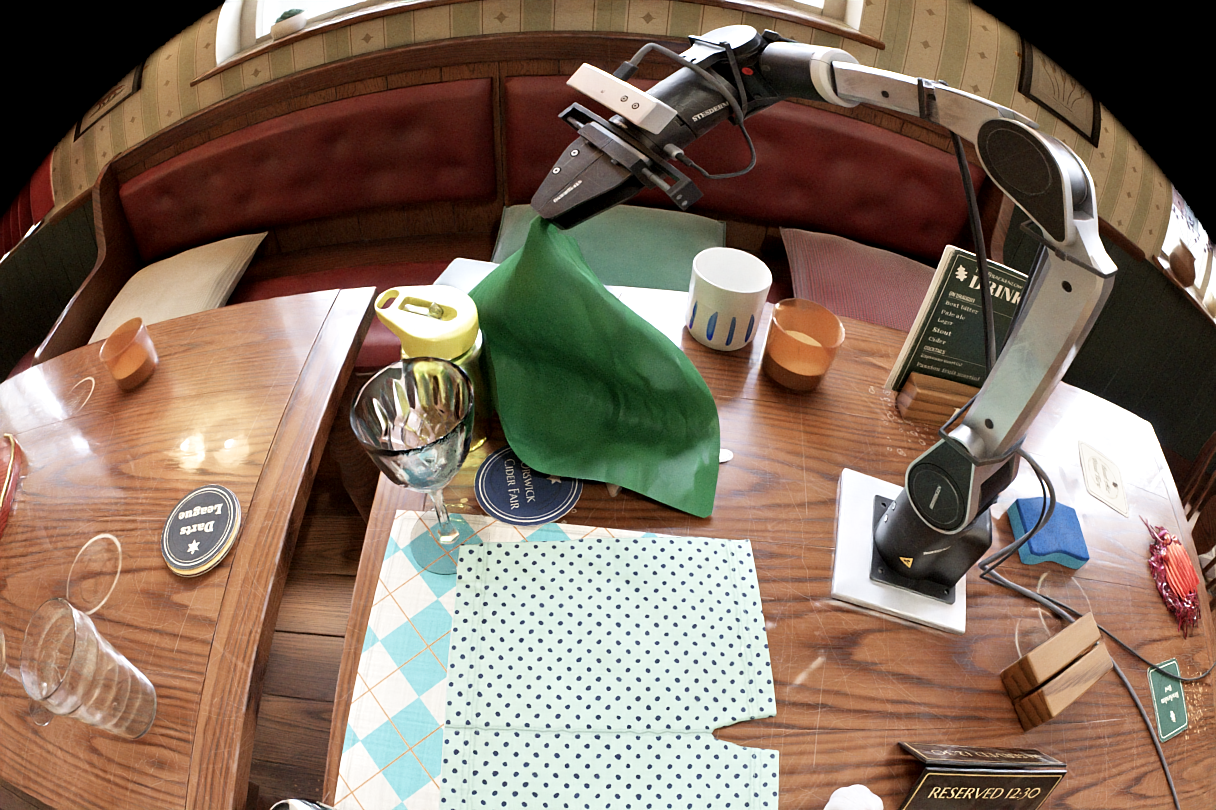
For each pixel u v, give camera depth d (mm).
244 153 878
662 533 572
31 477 589
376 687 506
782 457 611
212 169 897
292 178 983
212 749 481
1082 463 647
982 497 429
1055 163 181
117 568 541
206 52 561
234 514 557
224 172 913
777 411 633
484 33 774
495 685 508
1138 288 990
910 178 938
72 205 820
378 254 1197
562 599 538
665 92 353
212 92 727
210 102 758
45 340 836
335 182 1017
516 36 737
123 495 575
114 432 612
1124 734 511
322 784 1188
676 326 675
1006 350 331
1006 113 197
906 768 499
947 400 601
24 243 825
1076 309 257
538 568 547
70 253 1019
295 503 577
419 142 954
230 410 619
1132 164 546
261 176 956
